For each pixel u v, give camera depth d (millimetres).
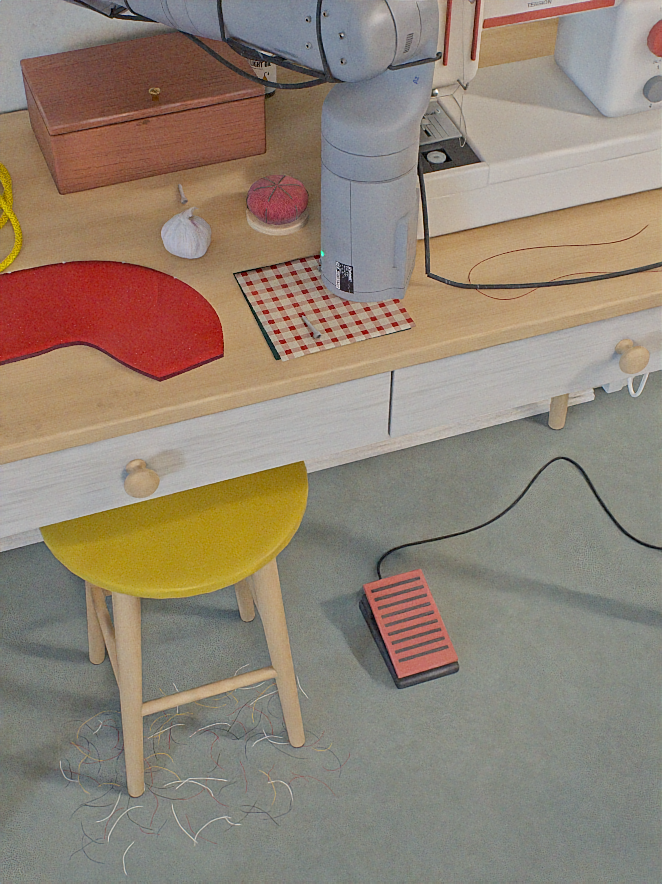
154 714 1895
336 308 1360
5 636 1986
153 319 1339
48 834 1766
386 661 1943
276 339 1325
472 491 2196
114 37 1608
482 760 1850
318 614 2020
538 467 2235
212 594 2044
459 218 1424
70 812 1789
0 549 2091
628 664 1963
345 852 1753
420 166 1353
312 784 1821
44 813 1787
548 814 1794
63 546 1521
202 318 1339
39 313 1344
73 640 1982
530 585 2063
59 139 1444
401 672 1909
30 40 1574
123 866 1736
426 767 1841
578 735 1879
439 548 2112
